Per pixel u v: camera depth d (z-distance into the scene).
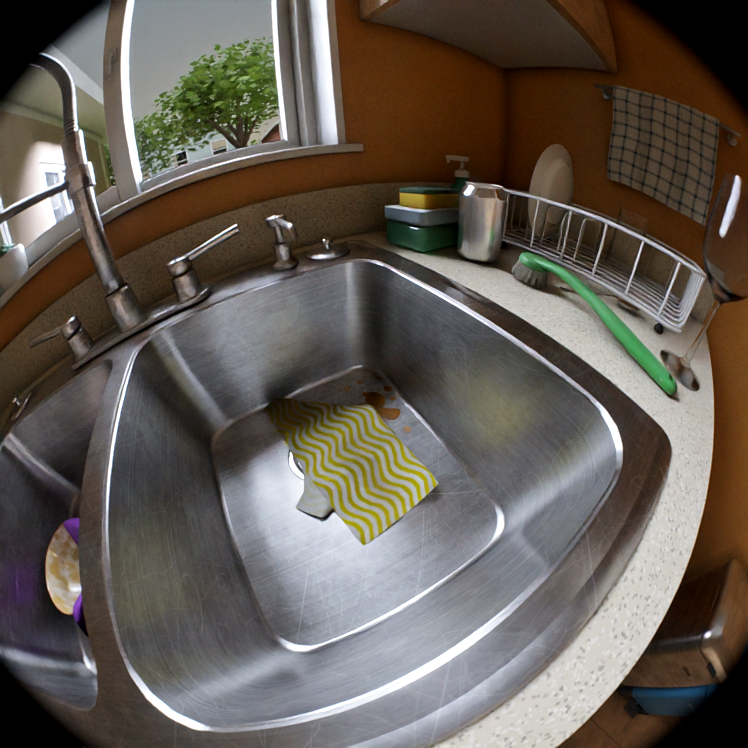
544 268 0.255
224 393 0.368
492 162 0.507
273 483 0.323
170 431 0.258
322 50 0.215
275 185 0.357
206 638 0.110
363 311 0.404
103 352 0.248
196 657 0.085
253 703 0.060
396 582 0.230
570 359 0.180
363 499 0.299
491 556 0.204
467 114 0.388
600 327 0.219
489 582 0.130
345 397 0.427
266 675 0.106
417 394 0.380
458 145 0.442
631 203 0.298
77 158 0.094
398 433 0.372
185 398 0.321
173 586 0.123
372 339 0.431
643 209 0.279
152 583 0.106
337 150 0.352
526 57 0.205
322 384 0.451
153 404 0.242
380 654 0.101
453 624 0.095
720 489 0.213
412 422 0.384
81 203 0.133
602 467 0.131
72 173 0.099
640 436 0.121
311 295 0.358
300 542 0.266
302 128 0.382
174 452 0.246
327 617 0.203
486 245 0.309
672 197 0.181
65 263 0.212
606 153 0.276
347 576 0.237
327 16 0.141
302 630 0.191
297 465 0.341
